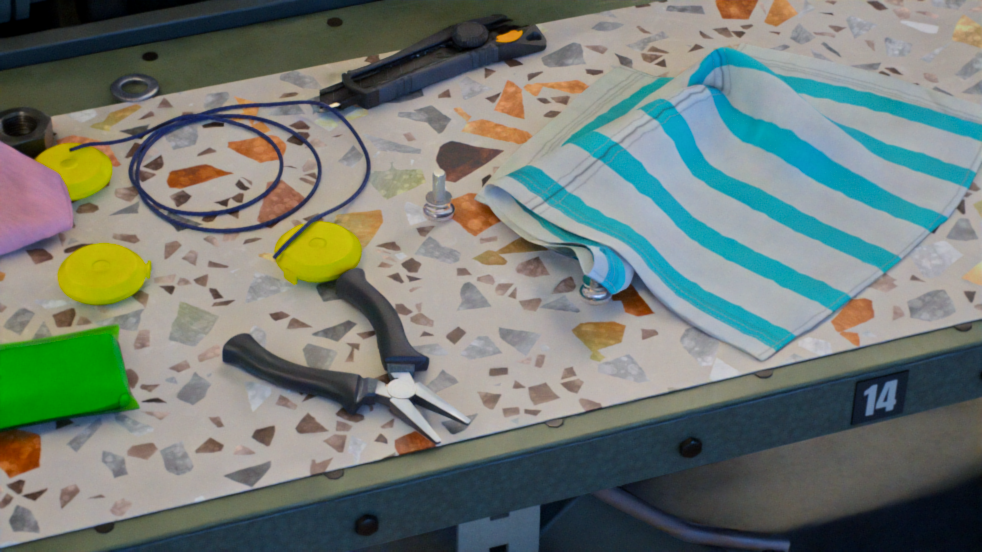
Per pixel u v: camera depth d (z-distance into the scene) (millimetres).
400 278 1464
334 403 1382
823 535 1790
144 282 1459
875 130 1575
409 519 1361
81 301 1435
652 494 1844
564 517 1539
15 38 1628
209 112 1583
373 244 1488
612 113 1580
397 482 1340
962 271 1475
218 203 1516
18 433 1361
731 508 1824
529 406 1382
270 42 1648
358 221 1504
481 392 1390
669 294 1446
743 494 1839
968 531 1786
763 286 1459
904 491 1832
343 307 1444
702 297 1450
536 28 1642
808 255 1481
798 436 1426
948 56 1643
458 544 1486
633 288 1460
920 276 1471
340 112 1588
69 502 1321
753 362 1412
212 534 1318
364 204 1517
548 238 1464
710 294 1453
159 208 1511
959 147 1563
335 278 1454
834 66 1629
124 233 1493
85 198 1518
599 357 1414
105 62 1629
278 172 1535
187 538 1313
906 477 1847
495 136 1570
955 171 1545
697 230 1497
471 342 1422
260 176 1536
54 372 1372
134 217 1504
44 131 1537
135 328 1428
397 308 1444
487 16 1674
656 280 1450
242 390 1389
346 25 1664
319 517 1337
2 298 1446
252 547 1333
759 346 1419
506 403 1384
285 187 1528
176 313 1438
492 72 1623
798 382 1402
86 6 1641
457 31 1623
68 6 1782
